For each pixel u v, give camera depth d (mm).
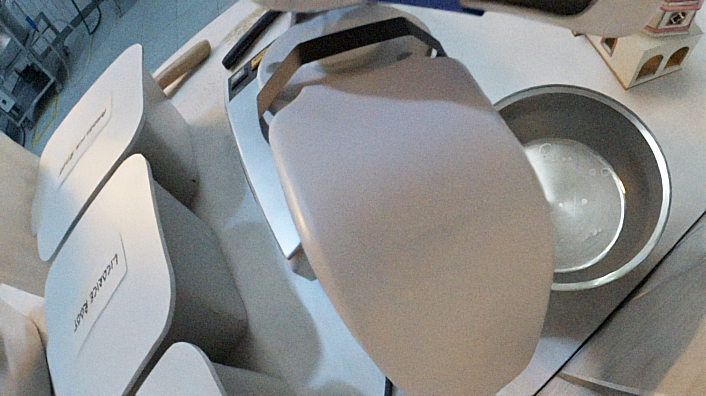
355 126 61
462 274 63
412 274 55
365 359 200
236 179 183
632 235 297
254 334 158
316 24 81
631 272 304
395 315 52
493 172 72
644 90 374
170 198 102
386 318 51
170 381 57
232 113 156
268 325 167
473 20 333
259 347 157
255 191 156
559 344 264
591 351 214
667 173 291
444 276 60
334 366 186
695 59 415
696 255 195
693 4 310
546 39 355
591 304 284
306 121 55
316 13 85
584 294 284
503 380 96
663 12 306
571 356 277
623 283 299
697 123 381
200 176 161
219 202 169
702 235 241
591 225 303
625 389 99
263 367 153
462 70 87
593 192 314
